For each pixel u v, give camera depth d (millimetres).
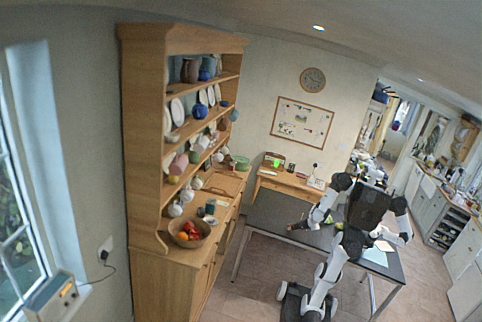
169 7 1041
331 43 1812
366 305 2847
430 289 3147
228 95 2233
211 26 1610
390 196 1441
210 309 2670
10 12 463
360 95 2102
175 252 1777
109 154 1244
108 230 1522
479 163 3228
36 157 995
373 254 2249
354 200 1615
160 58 917
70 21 650
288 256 3233
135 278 2016
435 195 3615
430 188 3729
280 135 2774
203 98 1939
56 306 1288
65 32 662
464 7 203
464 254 3117
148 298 2128
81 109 932
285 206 2582
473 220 2953
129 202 1548
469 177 3519
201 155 2047
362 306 2833
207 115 1894
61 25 631
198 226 1878
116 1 748
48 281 1235
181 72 1345
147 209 1543
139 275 1977
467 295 2631
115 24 831
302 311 2342
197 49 1127
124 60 958
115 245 1665
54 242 1353
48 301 1222
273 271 3049
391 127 6167
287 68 2205
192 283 1846
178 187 1687
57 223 1244
